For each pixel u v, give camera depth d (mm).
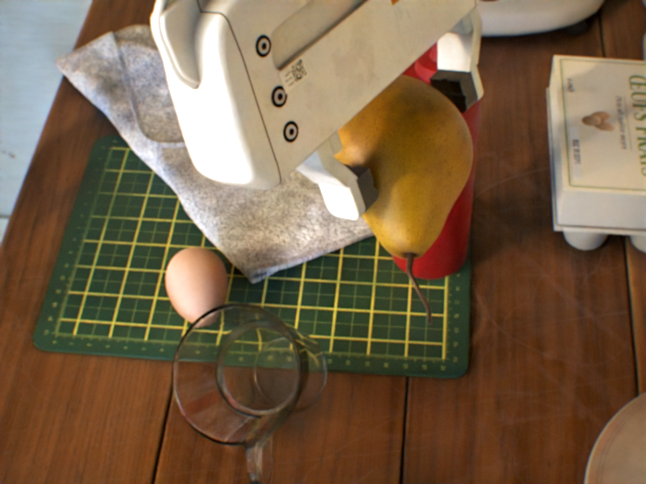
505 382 834
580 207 870
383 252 916
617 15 1119
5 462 794
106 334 866
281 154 478
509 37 1096
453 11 543
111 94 1028
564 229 884
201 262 853
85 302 886
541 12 1074
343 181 520
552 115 955
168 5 448
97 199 959
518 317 873
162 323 872
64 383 839
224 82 453
